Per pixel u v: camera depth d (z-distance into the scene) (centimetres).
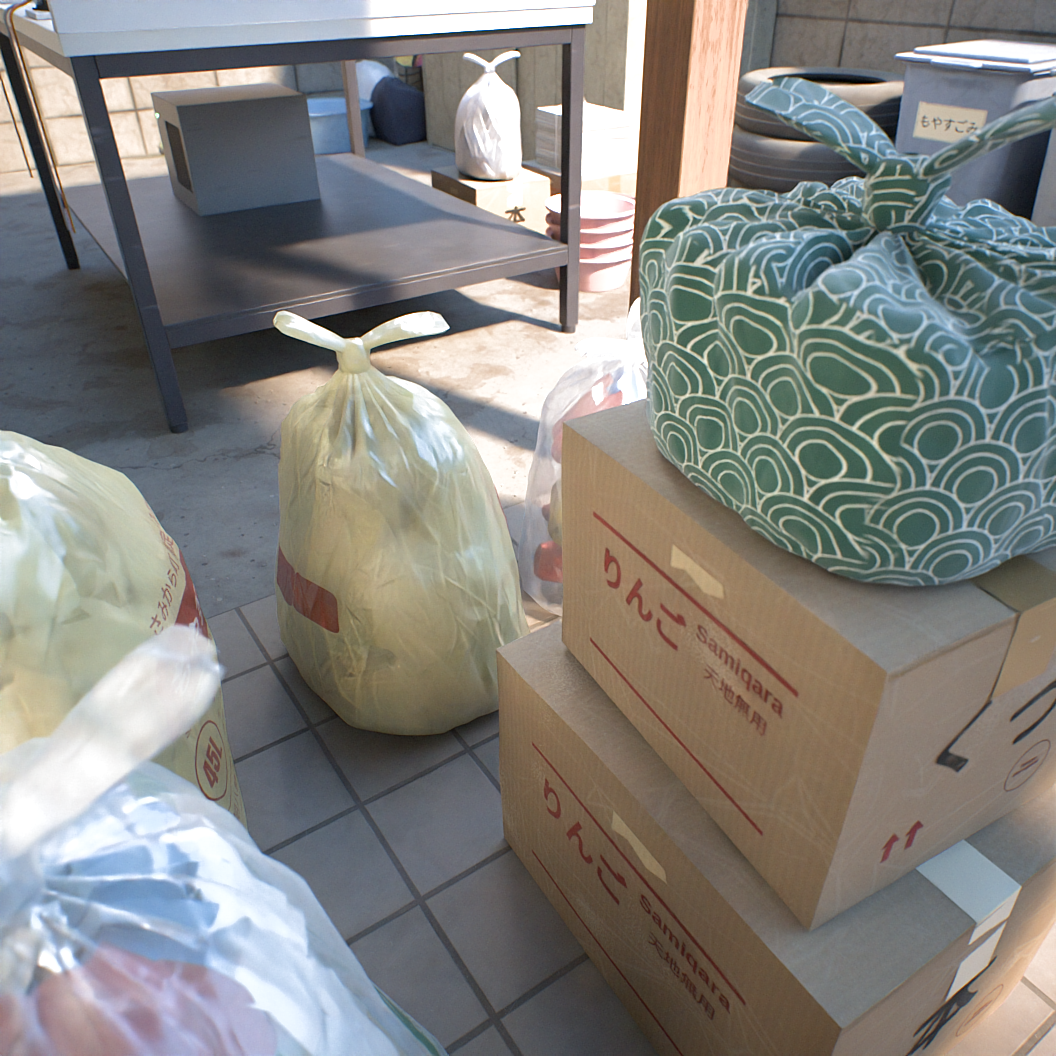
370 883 94.6
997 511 46.0
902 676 45.5
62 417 188.0
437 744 110.9
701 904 62.9
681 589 59.5
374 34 163.9
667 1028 75.3
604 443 65.6
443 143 418.8
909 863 60.1
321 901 92.9
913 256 49.5
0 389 200.1
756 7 319.4
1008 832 64.6
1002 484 45.0
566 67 191.1
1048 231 51.4
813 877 55.2
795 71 301.5
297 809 102.8
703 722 61.9
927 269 48.6
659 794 67.7
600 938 82.0
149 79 401.9
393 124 425.2
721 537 54.7
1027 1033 81.2
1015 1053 79.7
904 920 58.8
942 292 47.5
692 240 51.7
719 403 53.6
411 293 195.0
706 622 58.0
